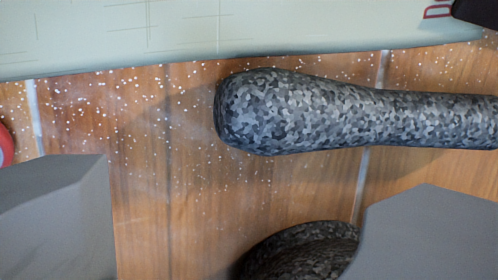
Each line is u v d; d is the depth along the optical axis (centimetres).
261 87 34.9
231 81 35.3
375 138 37.4
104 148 38.9
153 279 45.9
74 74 35.7
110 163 39.6
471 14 36.3
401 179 44.2
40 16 33.4
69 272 13.4
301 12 35.7
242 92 34.8
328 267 40.0
